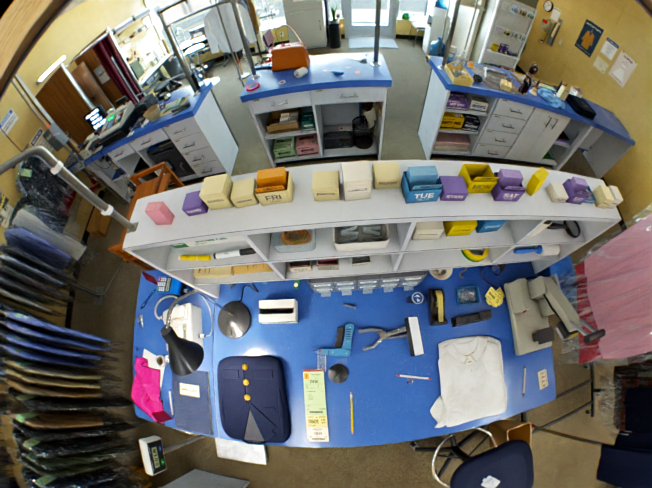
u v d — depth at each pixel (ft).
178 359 1.826
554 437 4.492
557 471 4.019
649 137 4.204
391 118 8.485
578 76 6.832
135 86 6.179
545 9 6.180
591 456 3.959
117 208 7.366
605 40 3.982
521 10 5.160
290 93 4.992
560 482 3.827
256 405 2.600
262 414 2.548
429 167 1.495
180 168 6.845
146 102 4.623
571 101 4.990
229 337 2.984
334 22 10.221
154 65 8.202
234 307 3.110
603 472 1.363
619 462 1.190
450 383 2.746
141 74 6.297
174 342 1.796
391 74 9.869
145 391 2.544
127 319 5.750
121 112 4.323
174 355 1.811
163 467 2.580
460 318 3.004
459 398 2.684
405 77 9.781
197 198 1.548
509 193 1.544
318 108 6.401
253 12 6.484
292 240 2.130
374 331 3.025
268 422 2.514
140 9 5.286
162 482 3.910
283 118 6.343
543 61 8.754
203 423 2.525
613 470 1.216
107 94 5.912
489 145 6.882
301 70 4.719
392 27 11.454
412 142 7.995
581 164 8.147
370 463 4.639
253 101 5.005
